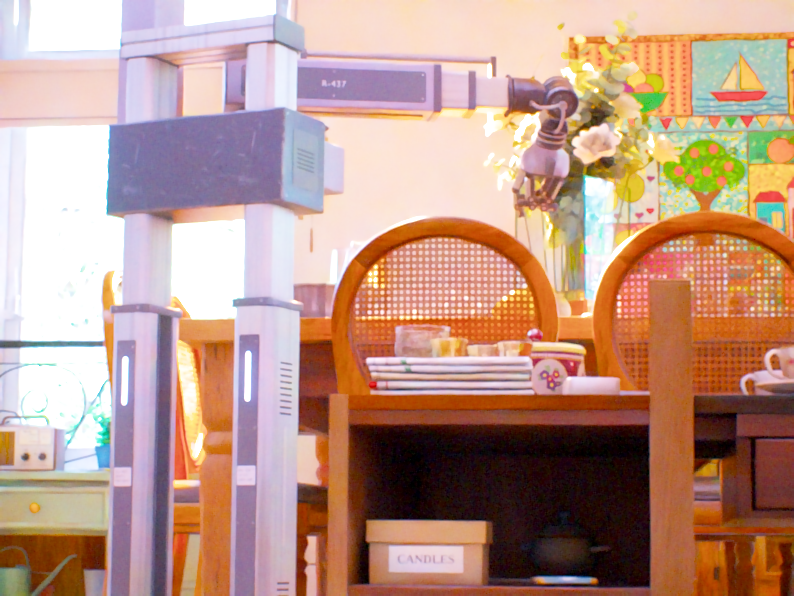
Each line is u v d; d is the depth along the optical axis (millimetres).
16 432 7047
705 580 6474
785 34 7055
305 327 4137
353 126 7242
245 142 3628
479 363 2588
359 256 3996
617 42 4751
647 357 4104
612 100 4833
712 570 6476
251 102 3638
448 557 2574
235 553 3531
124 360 3682
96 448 7036
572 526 3082
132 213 3723
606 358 3939
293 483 3603
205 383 4187
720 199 6972
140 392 3667
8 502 6797
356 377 4004
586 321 4068
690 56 7081
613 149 4704
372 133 7230
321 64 3874
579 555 3055
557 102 3936
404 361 2603
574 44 7141
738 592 5181
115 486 3659
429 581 2574
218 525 4153
